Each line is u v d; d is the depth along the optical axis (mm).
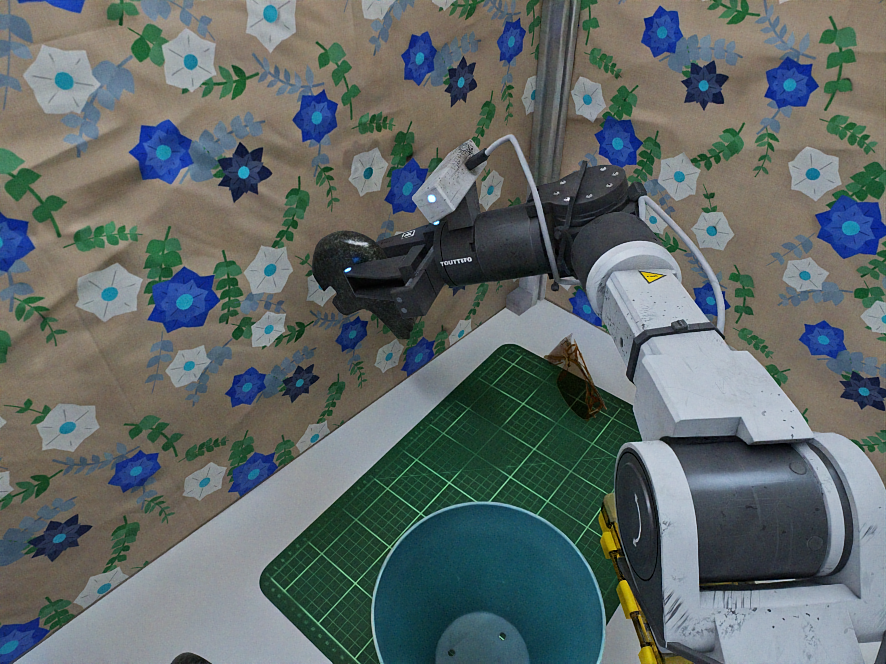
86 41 382
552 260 459
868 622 242
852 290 609
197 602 614
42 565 547
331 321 665
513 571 581
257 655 576
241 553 650
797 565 247
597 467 717
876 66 507
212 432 617
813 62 537
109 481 555
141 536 616
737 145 619
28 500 506
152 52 411
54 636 593
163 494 610
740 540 242
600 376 825
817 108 552
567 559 533
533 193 445
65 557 561
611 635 584
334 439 756
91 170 419
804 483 247
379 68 550
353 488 702
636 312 338
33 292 430
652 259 375
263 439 678
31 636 577
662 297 350
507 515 555
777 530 242
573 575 530
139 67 410
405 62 568
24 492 500
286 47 477
